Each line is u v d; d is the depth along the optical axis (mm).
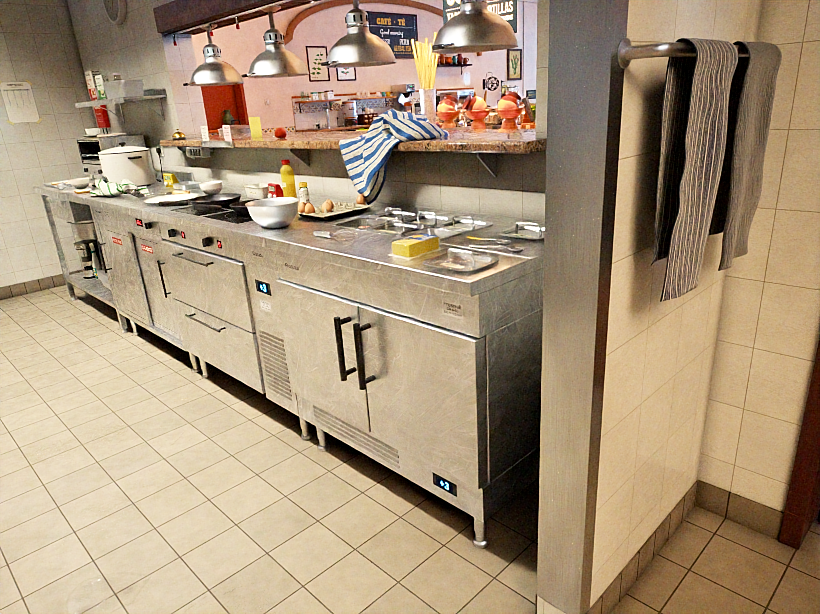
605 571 1478
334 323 1820
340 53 2474
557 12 1018
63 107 4767
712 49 1030
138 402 2878
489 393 1579
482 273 1481
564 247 1144
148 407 2822
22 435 2642
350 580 1719
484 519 1700
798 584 1607
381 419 1896
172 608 1661
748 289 1625
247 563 1809
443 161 2291
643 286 1271
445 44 2005
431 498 2049
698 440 1818
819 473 1685
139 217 2984
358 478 2184
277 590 1700
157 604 1678
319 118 11476
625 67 1001
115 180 3706
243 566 1798
